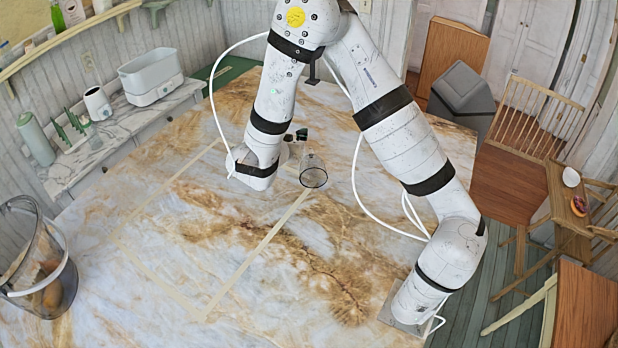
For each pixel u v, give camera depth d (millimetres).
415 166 378
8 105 884
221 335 597
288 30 358
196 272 715
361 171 973
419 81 2856
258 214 853
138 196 903
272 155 525
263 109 456
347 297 667
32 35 861
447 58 2519
